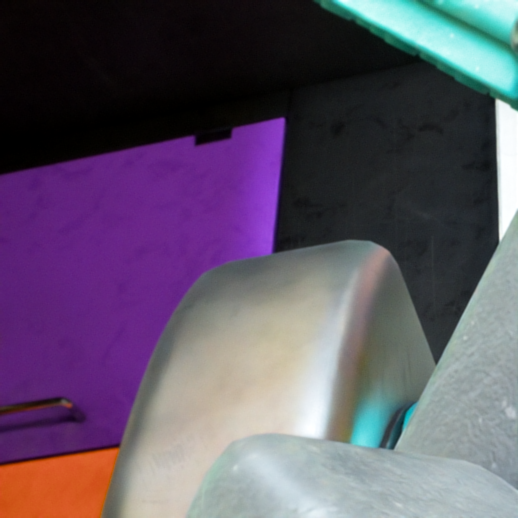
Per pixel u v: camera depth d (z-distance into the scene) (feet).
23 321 5.591
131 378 5.282
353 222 5.461
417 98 5.768
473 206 5.357
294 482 0.233
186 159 5.897
